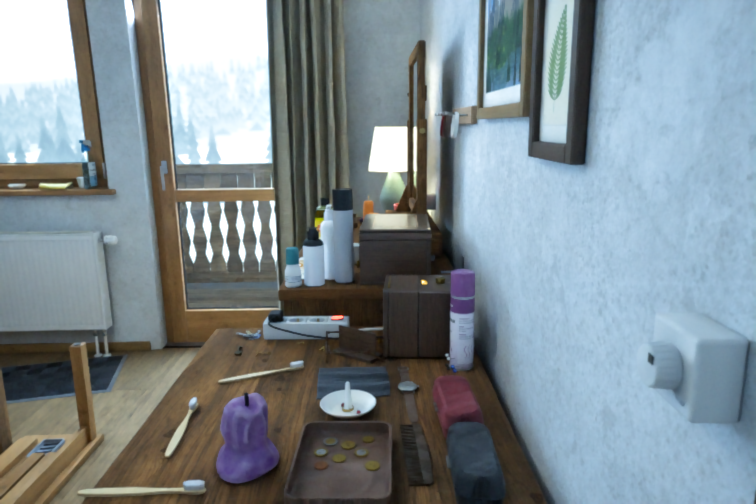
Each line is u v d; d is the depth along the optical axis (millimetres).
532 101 867
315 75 2931
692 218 475
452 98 1861
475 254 1478
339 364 1295
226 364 1305
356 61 3101
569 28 734
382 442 969
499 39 1132
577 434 752
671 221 507
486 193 1323
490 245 1286
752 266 402
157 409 1104
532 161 940
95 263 3213
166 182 3309
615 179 622
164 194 3323
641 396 570
